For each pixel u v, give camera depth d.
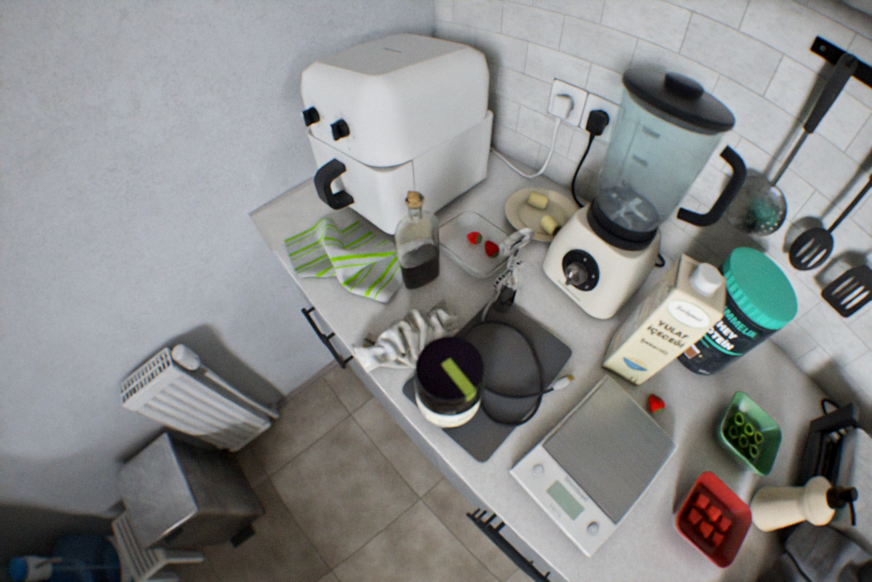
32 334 0.431
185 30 0.382
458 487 0.933
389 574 0.984
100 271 0.514
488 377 0.489
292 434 1.282
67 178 0.372
